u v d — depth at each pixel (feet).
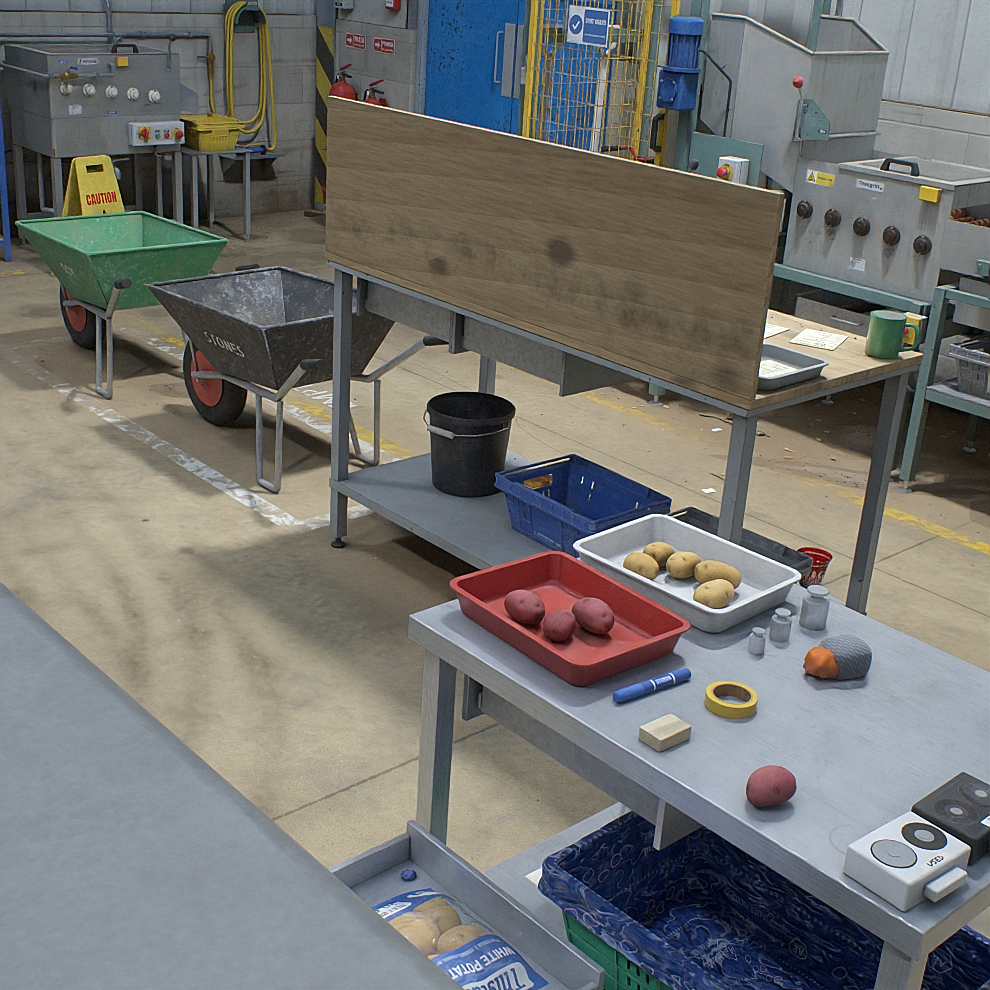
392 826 9.412
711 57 16.287
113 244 18.538
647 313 9.668
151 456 15.486
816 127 15.997
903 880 4.909
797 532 14.610
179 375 18.243
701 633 6.848
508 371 19.321
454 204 10.983
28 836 0.414
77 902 0.388
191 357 16.505
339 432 13.049
